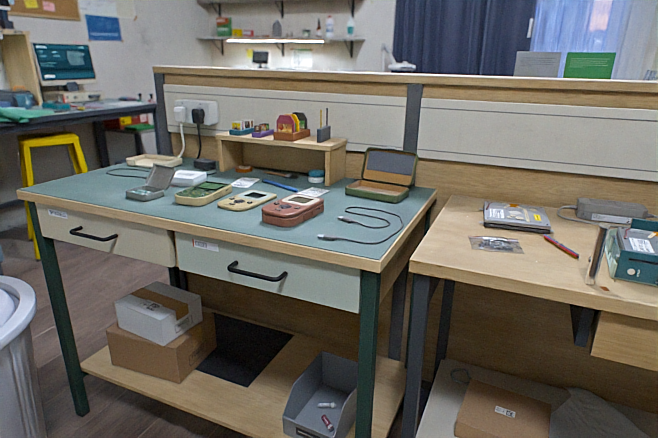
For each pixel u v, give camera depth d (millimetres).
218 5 4278
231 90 1429
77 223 1142
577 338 798
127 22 3530
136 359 1376
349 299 877
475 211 1104
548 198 1162
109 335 1384
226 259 975
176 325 1336
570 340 1255
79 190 1179
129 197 1119
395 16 3537
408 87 1206
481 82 1128
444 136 1207
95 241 1136
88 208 1085
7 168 2880
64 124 2487
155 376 1374
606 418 1153
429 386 1489
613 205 1040
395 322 1457
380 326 1497
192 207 1066
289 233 922
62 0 3029
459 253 866
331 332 1589
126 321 1364
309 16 3957
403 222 994
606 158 1071
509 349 1337
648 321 718
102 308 2054
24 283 1133
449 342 1411
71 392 1419
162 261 1059
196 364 1418
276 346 1528
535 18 3308
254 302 1694
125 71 3582
